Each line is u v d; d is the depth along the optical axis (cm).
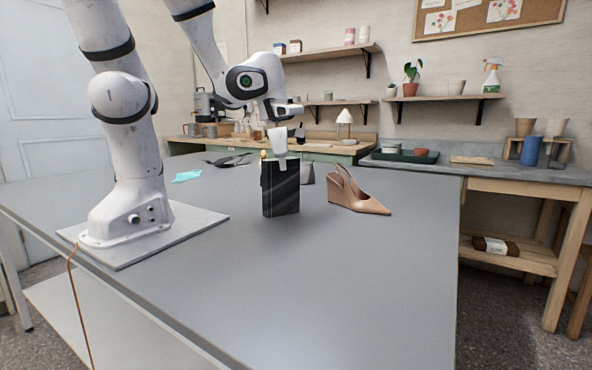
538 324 137.8
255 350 35.0
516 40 151.7
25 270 190.2
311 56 201.9
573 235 120.2
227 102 71.7
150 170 66.7
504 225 173.9
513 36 152.0
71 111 203.9
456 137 177.3
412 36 176.5
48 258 203.3
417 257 57.0
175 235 65.8
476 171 132.7
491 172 129.5
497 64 158.3
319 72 217.6
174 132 281.0
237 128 256.1
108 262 54.0
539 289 164.8
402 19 178.8
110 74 53.8
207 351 37.3
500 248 143.7
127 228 63.7
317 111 225.4
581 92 142.8
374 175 131.5
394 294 45.5
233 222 76.2
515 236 165.6
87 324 111.1
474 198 179.5
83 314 116.7
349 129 194.1
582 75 141.2
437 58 173.3
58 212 85.3
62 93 197.9
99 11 55.7
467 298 157.5
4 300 148.6
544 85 149.7
